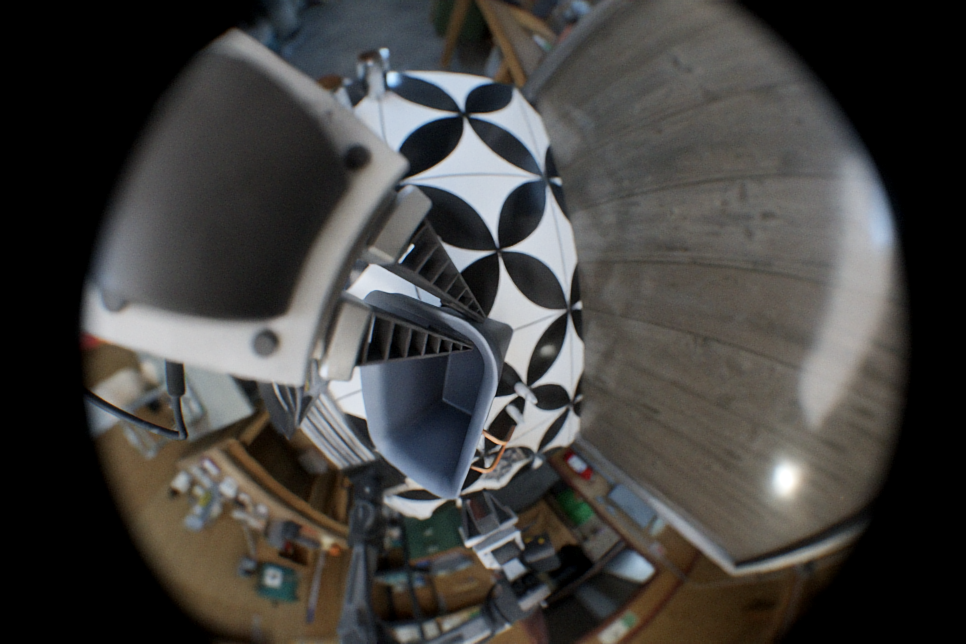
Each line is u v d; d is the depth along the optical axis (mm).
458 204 299
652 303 304
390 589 532
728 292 147
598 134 206
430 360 225
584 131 224
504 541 154
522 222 366
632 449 451
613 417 516
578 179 322
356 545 155
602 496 1229
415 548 787
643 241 268
